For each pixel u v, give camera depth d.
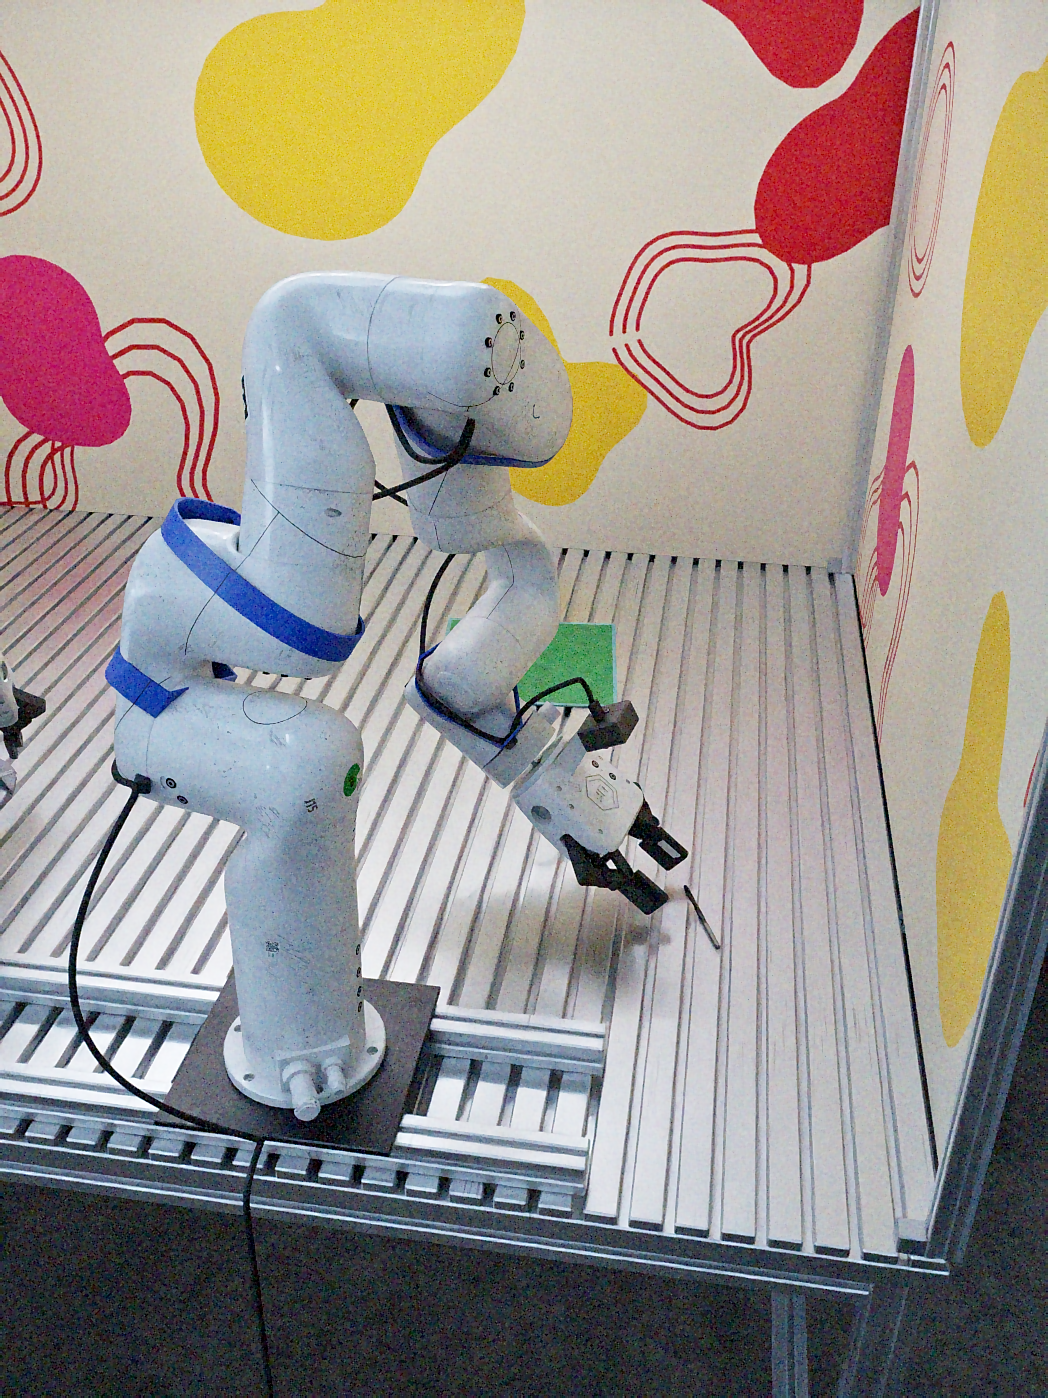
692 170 1.733
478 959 1.198
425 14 1.693
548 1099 1.070
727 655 1.721
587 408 1.910
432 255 1.838
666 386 1.876
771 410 1.870
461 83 1.726
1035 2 1.033
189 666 0.921
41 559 1.952
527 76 1.709
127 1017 1.129
